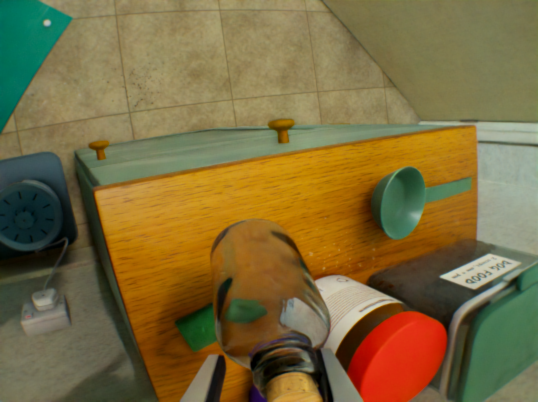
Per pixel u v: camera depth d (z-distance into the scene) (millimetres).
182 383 316
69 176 1008
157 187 281
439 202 422
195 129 1147
